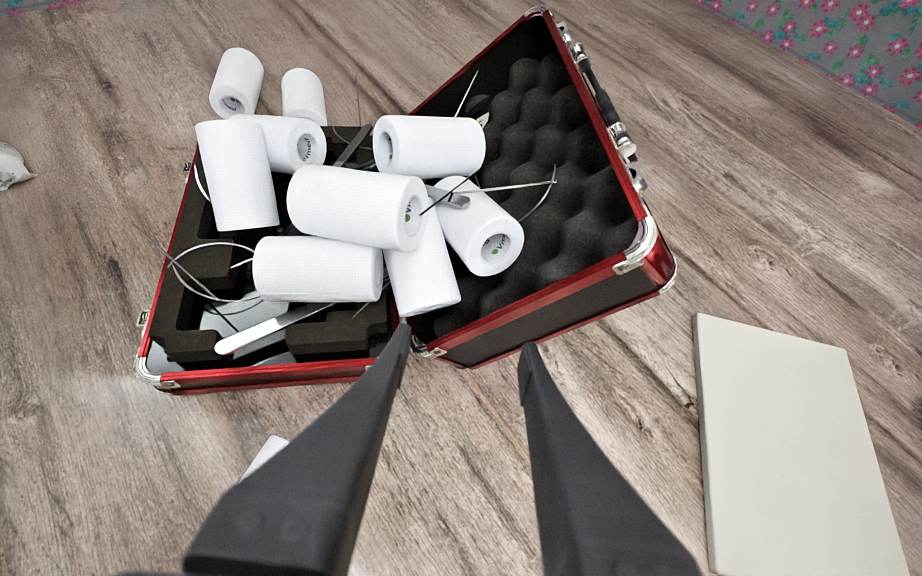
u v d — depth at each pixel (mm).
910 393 355
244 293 309
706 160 497
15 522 258
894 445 330
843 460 310
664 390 338
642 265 222
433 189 296
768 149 518
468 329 265
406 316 296
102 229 377
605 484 96
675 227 435
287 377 294
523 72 367
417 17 619
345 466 90
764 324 380
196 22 564
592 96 334
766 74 613
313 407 309
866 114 578
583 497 92
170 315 276
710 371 339
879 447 328
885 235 454
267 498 81
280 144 318
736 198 466
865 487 301
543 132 319
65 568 248
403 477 289
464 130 309
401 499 282
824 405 332
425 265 270
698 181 476
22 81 473
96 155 423
